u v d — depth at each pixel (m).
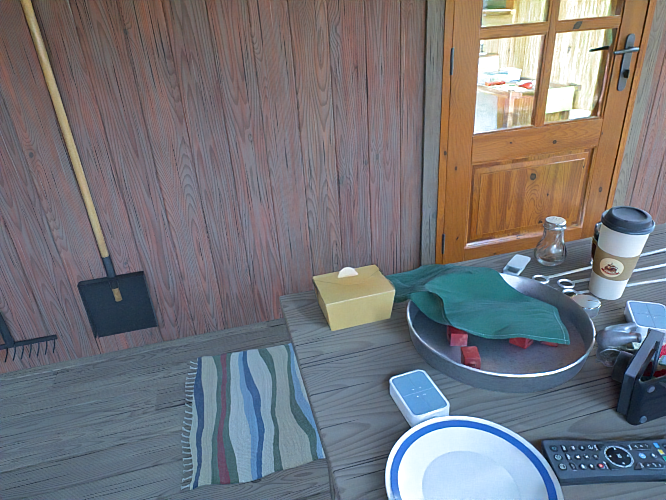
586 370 0.739
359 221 2.101
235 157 1.847
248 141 1.834
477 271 0.939
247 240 2.007
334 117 1.878
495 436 0.620
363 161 1.986
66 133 1.616
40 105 1.610
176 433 1.636
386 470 0.579
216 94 1.734
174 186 1.836
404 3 1.762
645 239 0.828
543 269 1.018
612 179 2.323
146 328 2.014
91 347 2.037
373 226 2.129
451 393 0.714
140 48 1.612
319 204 2.019
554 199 2.295
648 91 2.165
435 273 1.005
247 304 2.138
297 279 2.148
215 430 1.630
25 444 1.635
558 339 0.766
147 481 1.472
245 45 1.689
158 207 1.855
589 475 0.556
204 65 1.683
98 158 1.726
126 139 1.722
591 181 2.302
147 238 1.896
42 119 1.629
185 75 1.682
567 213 2.352
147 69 1.644
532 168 2.189
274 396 1.755
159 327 2.078
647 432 0.629
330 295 0.860
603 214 0.861
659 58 2.130
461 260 2.308
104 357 2.035
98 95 1.641
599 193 2.345
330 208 2.039
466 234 2.251
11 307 1.877
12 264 1.809
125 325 1.984
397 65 1.852
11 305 1.874
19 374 1.971
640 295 0.909
